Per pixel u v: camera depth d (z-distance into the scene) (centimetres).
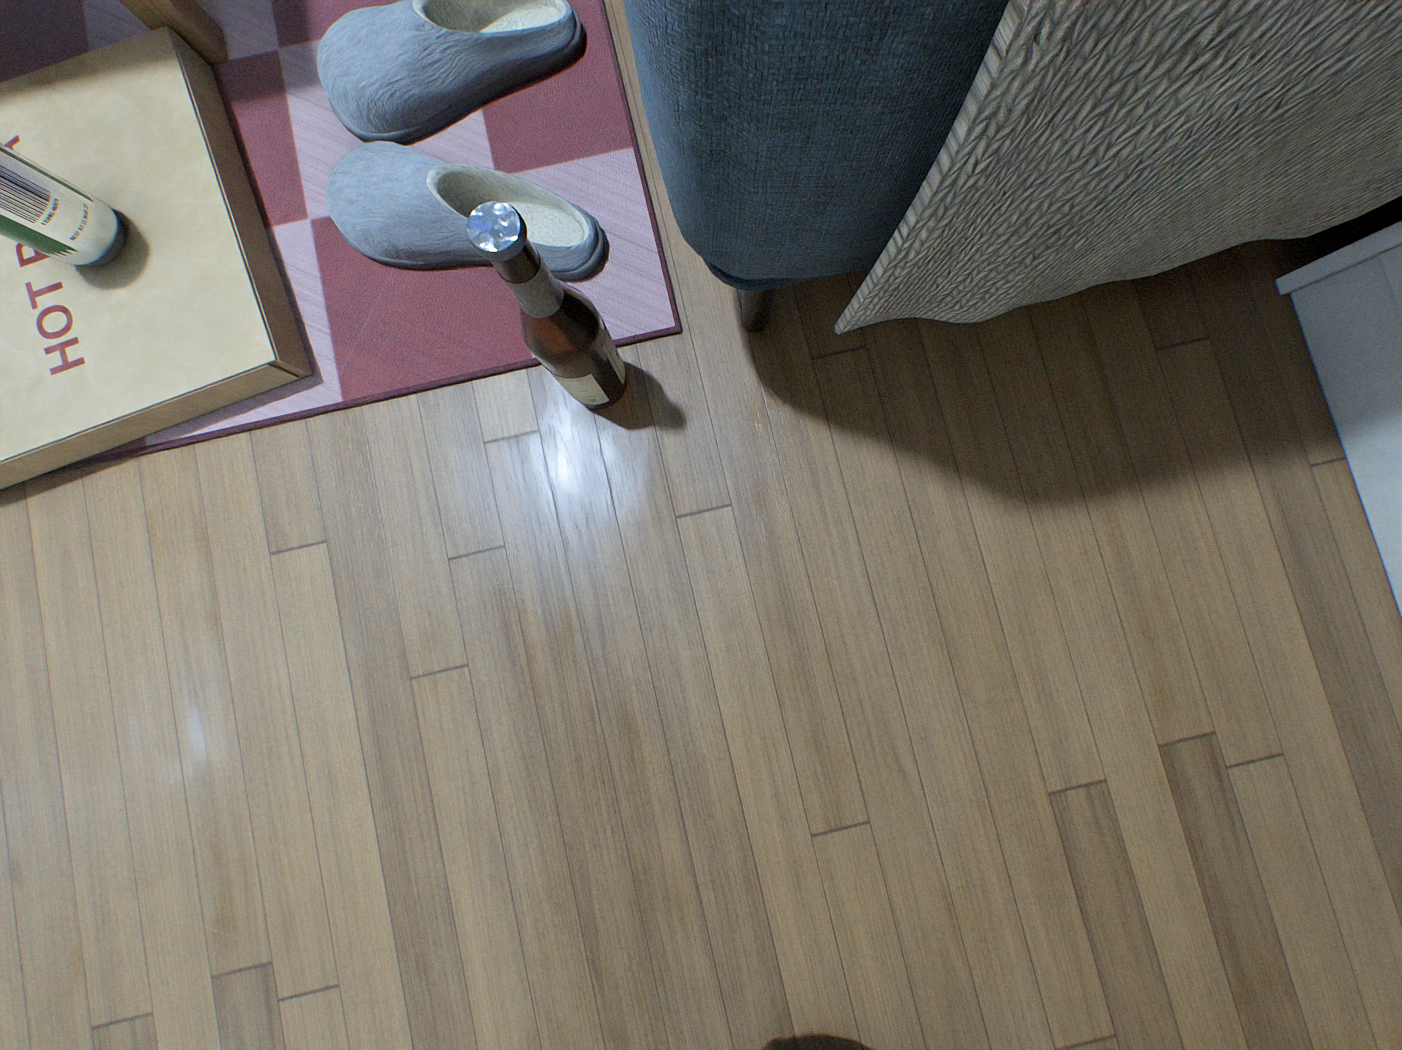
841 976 43.4
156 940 43.8
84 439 43.4
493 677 45.6
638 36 18.2
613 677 45.5
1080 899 43.9
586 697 45.4
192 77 46.0
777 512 46.7
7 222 37.1
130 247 43.7
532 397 47.7
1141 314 48.2
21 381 42.7
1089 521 46.6
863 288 26.2
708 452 47.2
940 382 47.7
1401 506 44.0
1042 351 47.9
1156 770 44.7
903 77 16.4
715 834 44.4
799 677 45.5
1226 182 20.8
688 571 46.3
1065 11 12.2
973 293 27.4
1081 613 45.9
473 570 46.4
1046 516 46.6
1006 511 46.7
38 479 47.2
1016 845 44.2
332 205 43.5
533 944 43.7
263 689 45.5
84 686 45.6
